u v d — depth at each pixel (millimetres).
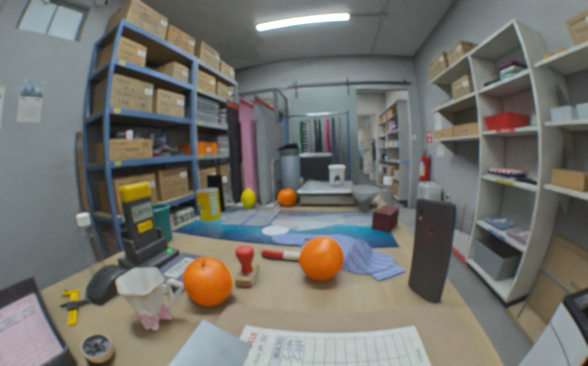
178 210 1798
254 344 178
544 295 394
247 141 791
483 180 1156
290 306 252
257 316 227
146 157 1357
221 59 3051
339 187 832
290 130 3483
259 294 281
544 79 426
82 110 1015
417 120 2957
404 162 3397
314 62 3221
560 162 456
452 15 1315
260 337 190
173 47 1457
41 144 684
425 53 2301
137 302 169
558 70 293
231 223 610
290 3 1737
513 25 459
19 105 435
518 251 814
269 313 234
